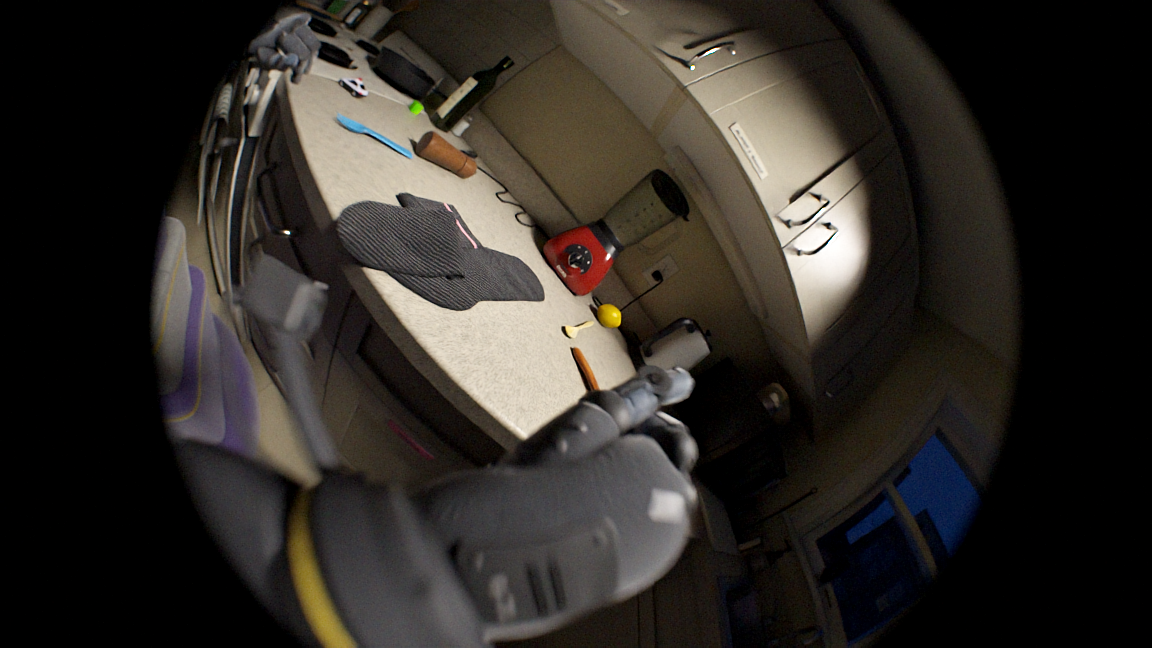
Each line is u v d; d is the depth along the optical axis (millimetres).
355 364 220
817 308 446
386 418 255
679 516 58
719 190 505
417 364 179
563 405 289
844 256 393
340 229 128
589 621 283
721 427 615
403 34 342
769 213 379
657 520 54
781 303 545
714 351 873
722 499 665
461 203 360
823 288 432
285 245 158
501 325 280
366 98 212
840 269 407
